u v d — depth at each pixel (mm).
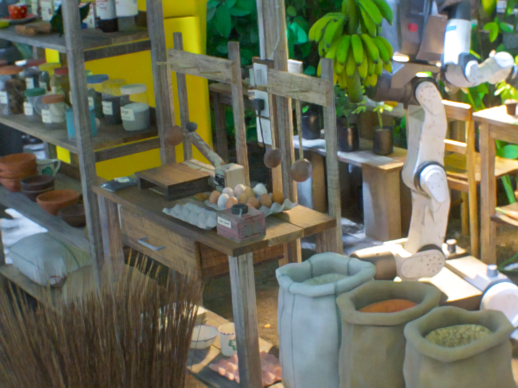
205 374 3723
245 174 3873
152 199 3781
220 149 6579
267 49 3669
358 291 3084
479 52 5881
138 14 4225
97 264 4144
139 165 5605
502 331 2733
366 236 5631
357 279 3165
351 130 5630
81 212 4526
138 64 5460
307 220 3456
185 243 3486
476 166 5177
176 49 4063
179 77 4090
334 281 3301
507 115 4664
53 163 5120
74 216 4388
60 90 4486
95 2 4332
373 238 5592
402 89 4226
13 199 4884
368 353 2947
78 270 4605
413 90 4249
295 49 7320
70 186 5019
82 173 4053
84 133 4001
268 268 5310
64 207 4502
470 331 2863
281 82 3506
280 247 3629
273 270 5280
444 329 2872
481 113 4726
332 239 3472
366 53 3493
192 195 3787
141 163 5602
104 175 5625
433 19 4125
